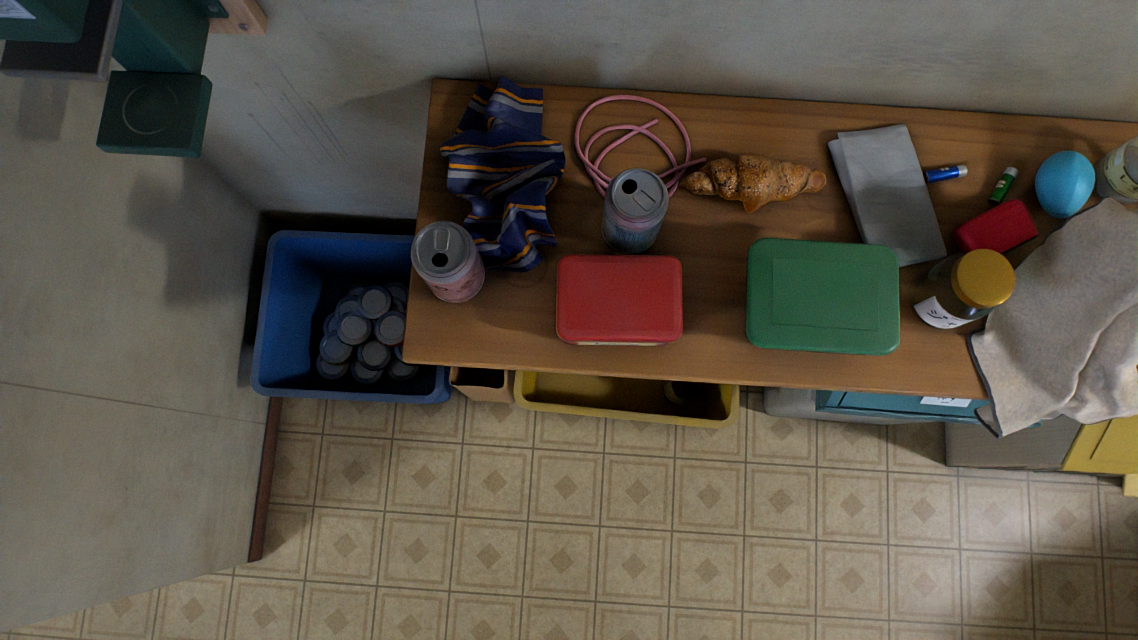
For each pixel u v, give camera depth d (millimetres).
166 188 1175
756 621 1597
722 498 1646
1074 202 865
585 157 922
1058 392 854
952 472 1655
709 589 1610
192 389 1296
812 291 801
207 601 1608
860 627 1594
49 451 943
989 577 1612
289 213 1532
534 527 1636
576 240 907
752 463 1660
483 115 928
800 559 1621
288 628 1597
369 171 1279
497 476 1657
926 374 874
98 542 1055
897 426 1675
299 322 1621
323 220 1564
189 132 769
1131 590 1605
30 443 909
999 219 873
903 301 891
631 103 941
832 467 1658
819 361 878
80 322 989
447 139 932
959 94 904
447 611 1603
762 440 1670
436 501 1647
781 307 798
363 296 1633
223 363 1406
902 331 884
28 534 914
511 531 1634
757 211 913
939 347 880
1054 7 730
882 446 1666
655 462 1662
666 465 1660
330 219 1554
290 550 1628
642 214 788
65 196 944
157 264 1164
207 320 1334
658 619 1598
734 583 1612
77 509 1005
